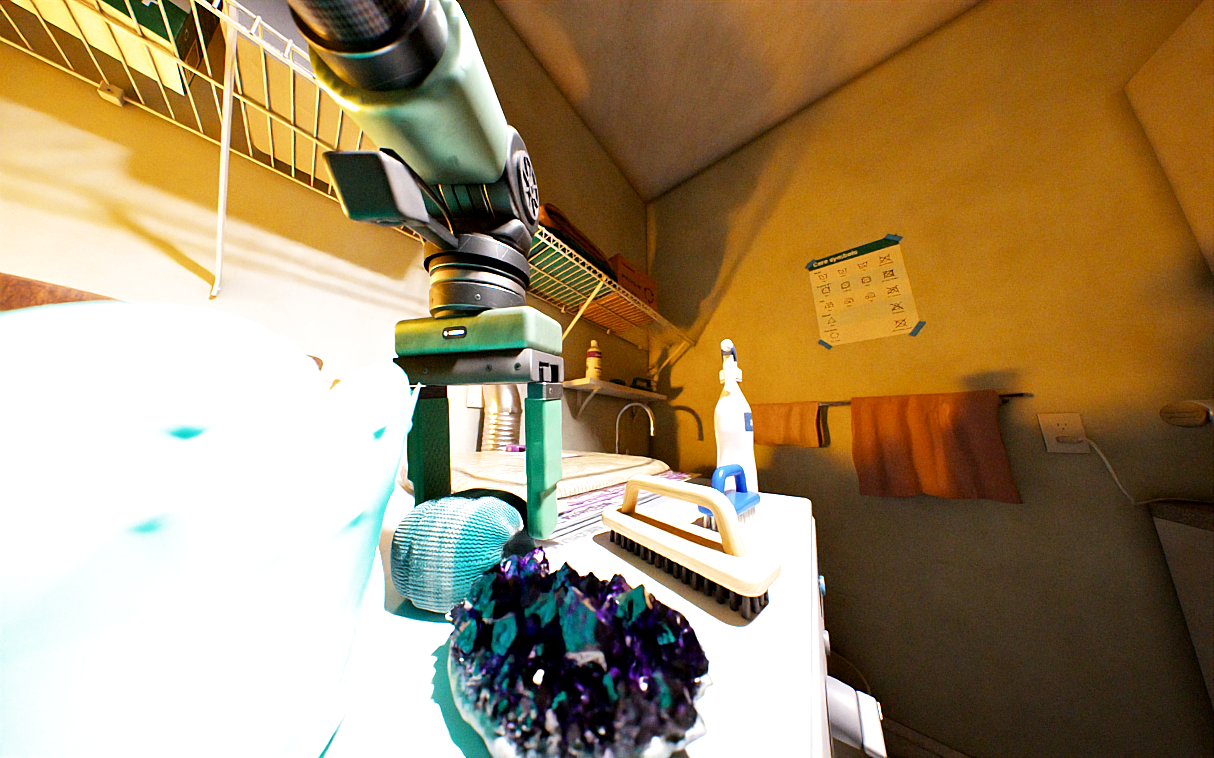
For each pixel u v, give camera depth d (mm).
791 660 111
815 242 1144
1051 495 692
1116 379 656
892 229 985
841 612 918
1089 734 607
